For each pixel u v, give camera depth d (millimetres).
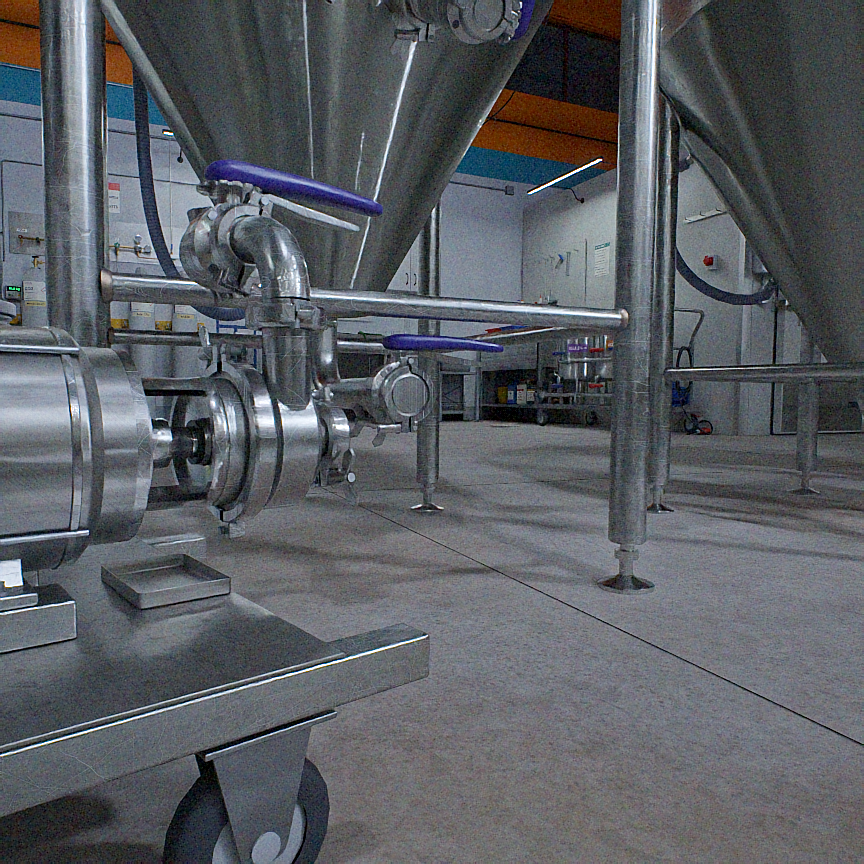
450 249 7969
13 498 393
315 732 632
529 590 1097
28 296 5983
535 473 2720
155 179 6612
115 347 6570
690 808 521
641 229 1059
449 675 763
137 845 473
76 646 403
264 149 1065
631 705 694
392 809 516
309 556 1309
